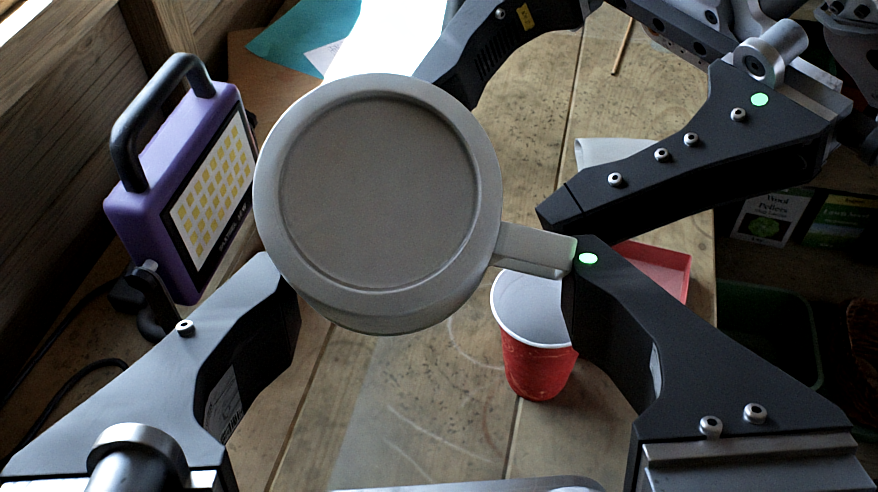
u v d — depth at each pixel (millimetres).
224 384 160
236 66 838
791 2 235
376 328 178
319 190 158
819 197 1551
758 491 119
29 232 616
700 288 617
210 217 542
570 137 753
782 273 1581
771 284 1560
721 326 1591
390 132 161
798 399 134
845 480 120
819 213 1547
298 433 528
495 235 158
